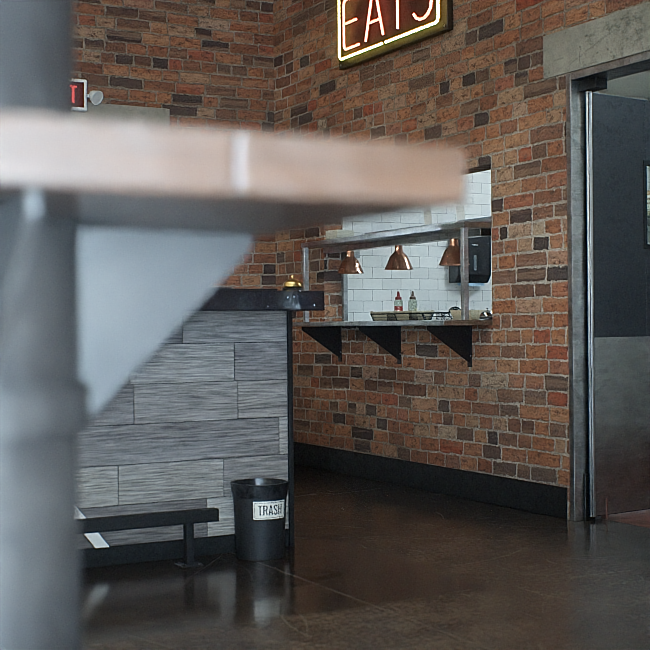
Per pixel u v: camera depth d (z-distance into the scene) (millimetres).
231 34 8459
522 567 4759
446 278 8931
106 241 1159
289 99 8404
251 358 5173
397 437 7234
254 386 5180
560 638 3686
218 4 8415
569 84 5856
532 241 6124
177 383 5015
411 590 4369
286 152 884
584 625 3841
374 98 7432
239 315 5150
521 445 6213
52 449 1041
